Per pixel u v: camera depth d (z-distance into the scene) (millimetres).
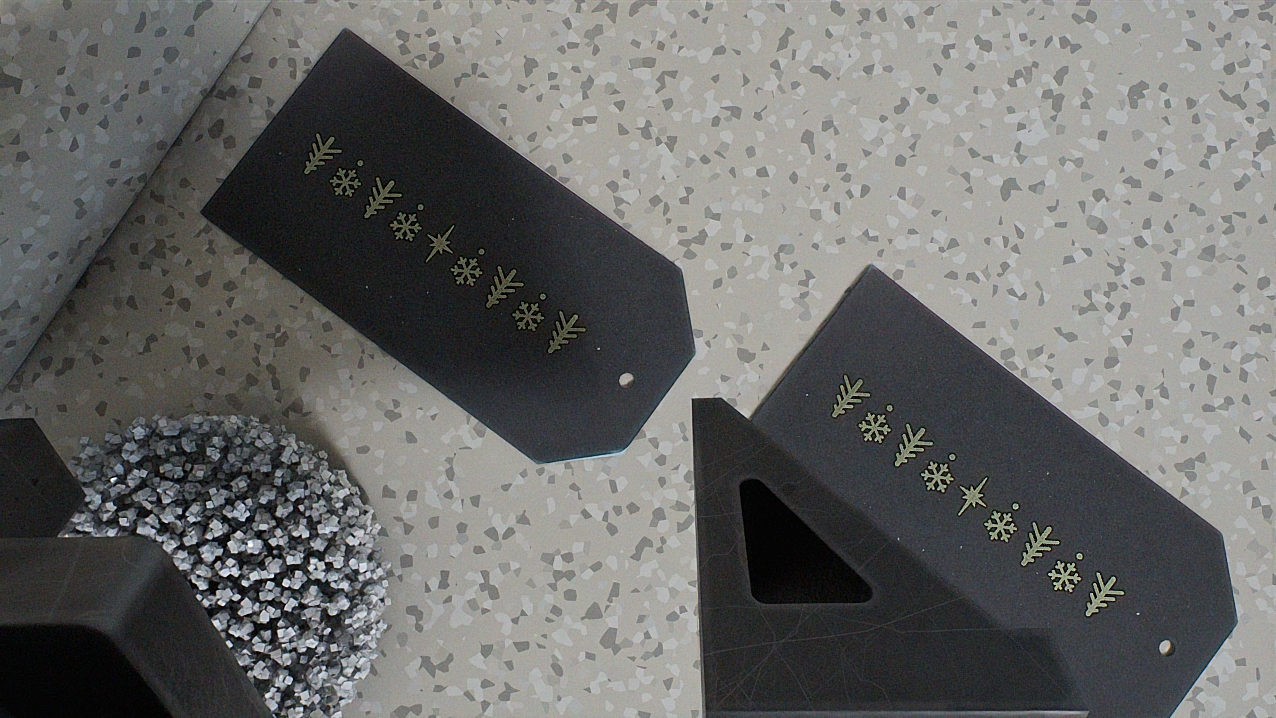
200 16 148
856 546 81
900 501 156
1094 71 164
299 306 160
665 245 161
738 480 91
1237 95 163
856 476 156
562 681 154
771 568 96
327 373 159
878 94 163
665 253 161
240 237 160
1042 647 70
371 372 159
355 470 157
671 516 157
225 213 161
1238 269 160
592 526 156
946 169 162
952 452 157
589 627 155
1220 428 158
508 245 160
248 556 146
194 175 162
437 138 162
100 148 145
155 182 162
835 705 67
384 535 156
